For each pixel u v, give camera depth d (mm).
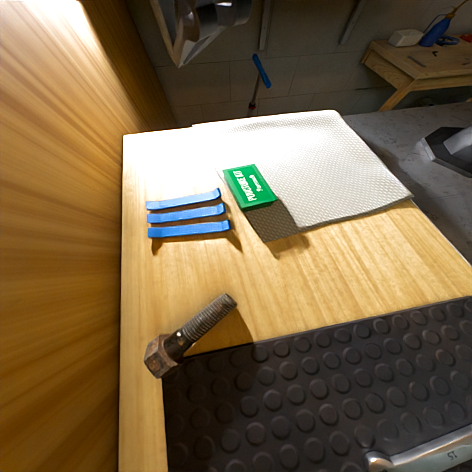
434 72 737
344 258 191
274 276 182
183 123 1172
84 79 222
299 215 214
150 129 468
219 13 109
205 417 131
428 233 205
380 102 1292
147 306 169
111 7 428
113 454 124
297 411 133
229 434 127
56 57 182
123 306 169
